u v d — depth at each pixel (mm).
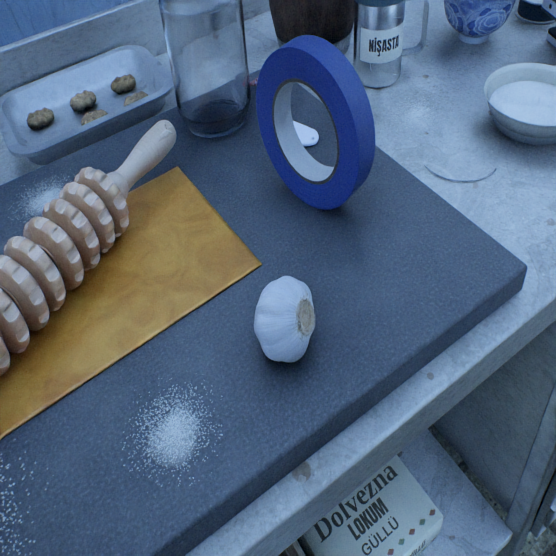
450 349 423
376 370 386
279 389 382
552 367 796
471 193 542
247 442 358
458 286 430
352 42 785
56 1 948
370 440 379
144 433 369
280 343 372
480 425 1005
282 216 505
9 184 580
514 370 871
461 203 534
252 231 495
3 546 327
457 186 551
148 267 474
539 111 586
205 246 485
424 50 749
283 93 484
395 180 525
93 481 350
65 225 441
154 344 419
